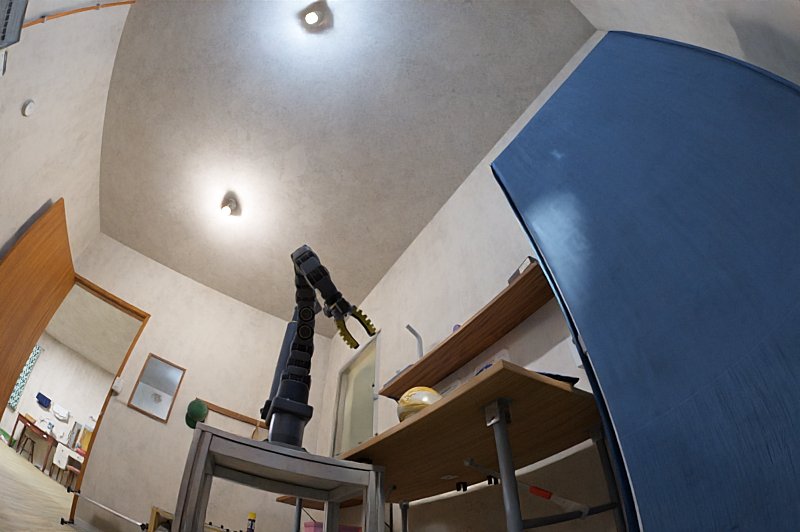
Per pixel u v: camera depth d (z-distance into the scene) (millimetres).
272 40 1611
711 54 376
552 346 1121
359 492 725
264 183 2330
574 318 570
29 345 1402
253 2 1407
